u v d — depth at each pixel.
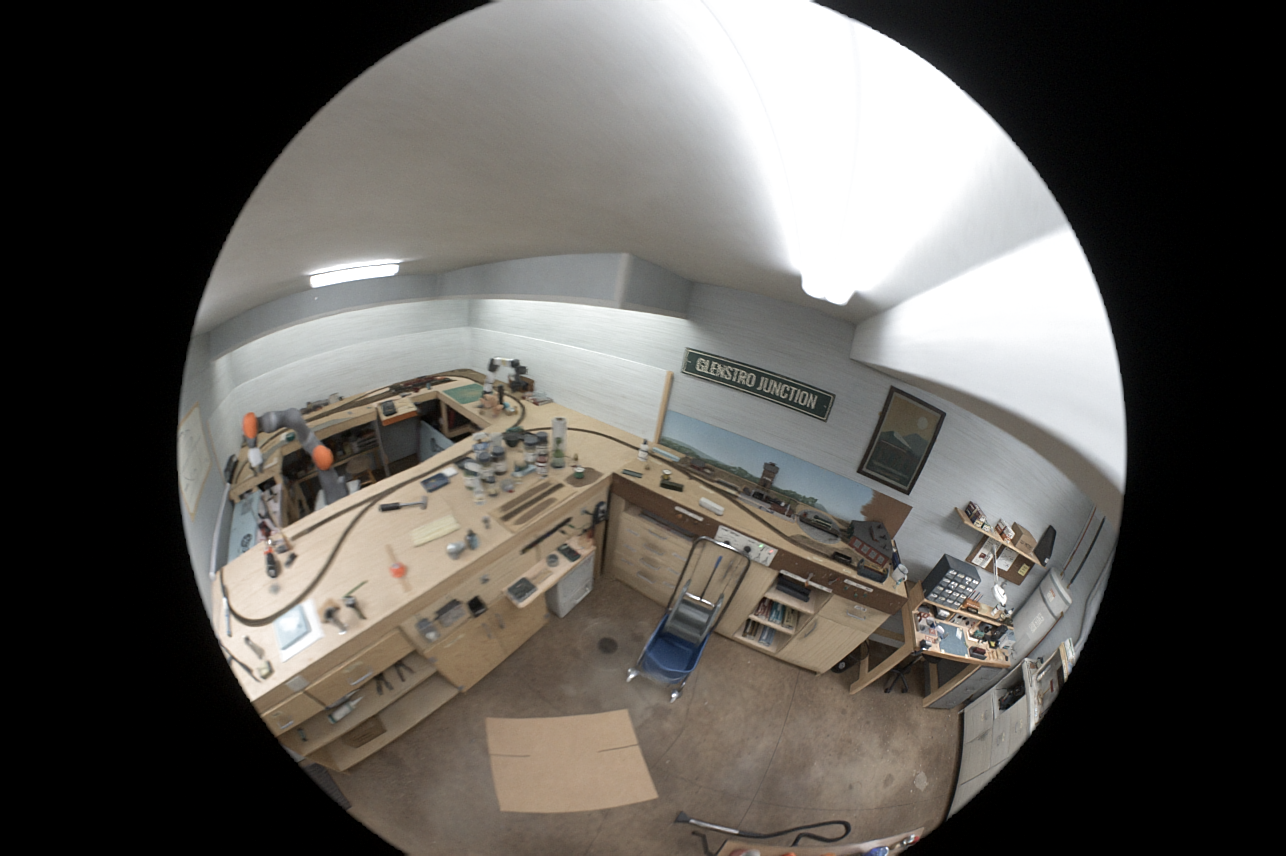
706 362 1.925
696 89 0.126
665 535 1.811
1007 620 0.736
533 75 0.091
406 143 0.131
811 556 1.396
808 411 1.685
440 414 3.115
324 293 1.057
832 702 1.336
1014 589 0.887
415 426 3.092
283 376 1.175
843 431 1.618
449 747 0.745
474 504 1.316
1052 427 0.070
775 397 1.768
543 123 0.192
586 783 0.820
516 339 2.793
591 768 0.920
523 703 1.211
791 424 1.785
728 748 1.107
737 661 1.732
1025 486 0.839
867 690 1.361
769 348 1.703
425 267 1.471
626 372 2.260
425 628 0.778
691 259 1.071
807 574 1.378
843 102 0.057
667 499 1.687
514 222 0.683
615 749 1.063
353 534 0.860
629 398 2.323
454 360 3.291
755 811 0.644
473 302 3.070
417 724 0.772
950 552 1.327
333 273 0.701
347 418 1.697
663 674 1.389
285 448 1.075
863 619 1.237
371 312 1.995
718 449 2.096
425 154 0.184
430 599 0.839
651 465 2.011
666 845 0.453
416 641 0.778
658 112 0.177
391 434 2.784
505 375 3.062
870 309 0.882
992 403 0.186
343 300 1.266
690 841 0.478
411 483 1.305
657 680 1.427
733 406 1.950
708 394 2.013
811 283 0.652
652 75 0.109
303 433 0.944
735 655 1.779
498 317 2.883
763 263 0.838
